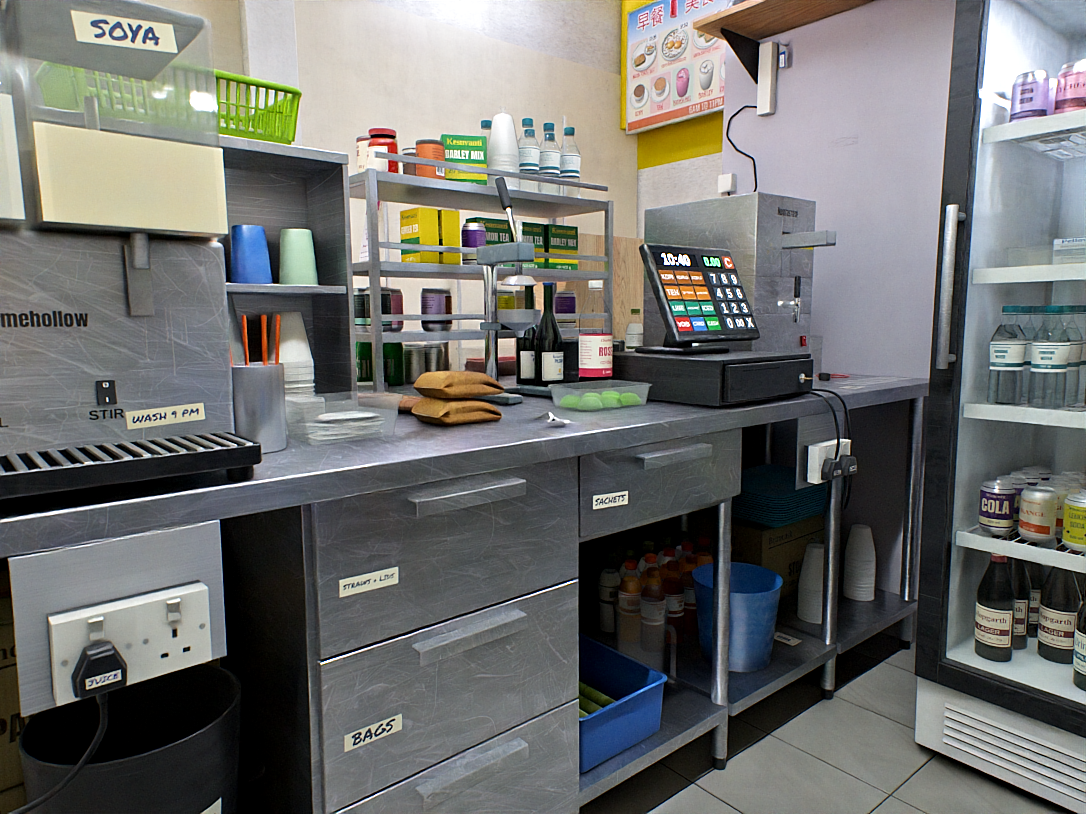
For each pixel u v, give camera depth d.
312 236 1.546
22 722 1.055
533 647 1.259
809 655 1.937
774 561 2.266
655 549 2.594
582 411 1.540
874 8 2.308
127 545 0.826
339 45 3.268
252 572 1.166
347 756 1.048
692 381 1.604
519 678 1.244
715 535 1.660
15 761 1.054
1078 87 1.531
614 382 1.786
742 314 1.836
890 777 1.697
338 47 3.265
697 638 2.036
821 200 2.483
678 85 4.031
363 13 3.326
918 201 2.250
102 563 0.812
